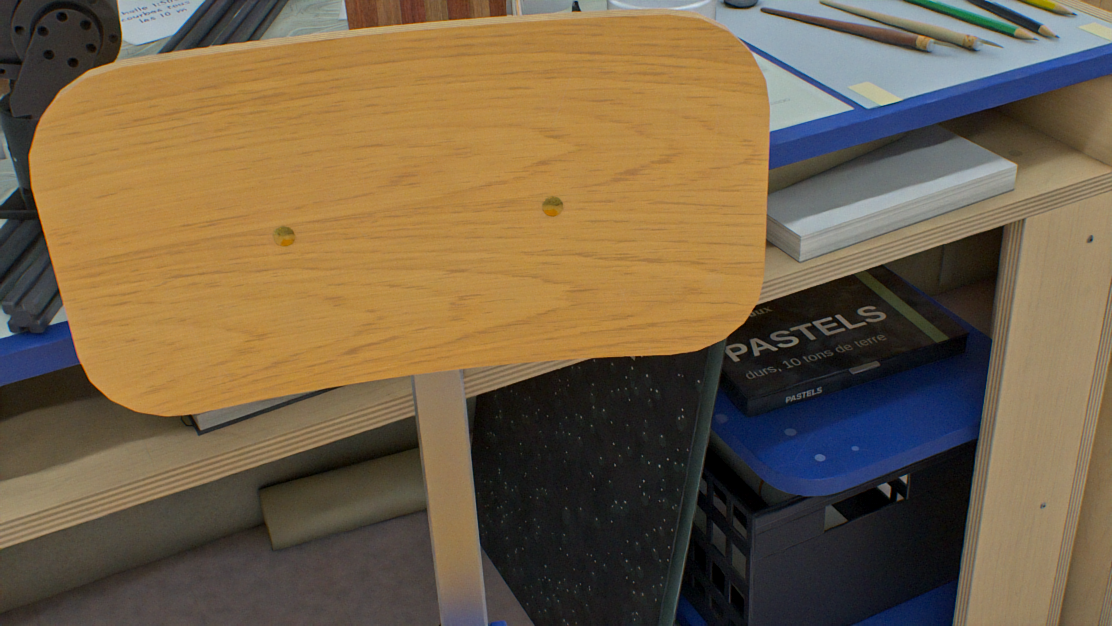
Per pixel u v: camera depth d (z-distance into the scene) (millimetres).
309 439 847
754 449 1183
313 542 1741
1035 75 999
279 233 689
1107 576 1373
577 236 716
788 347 1275
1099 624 1407
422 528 1755
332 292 714
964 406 1223
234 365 720
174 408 721
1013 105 1177
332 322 723
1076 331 1162
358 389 873
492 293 730
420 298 726
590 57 665
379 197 692
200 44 1100
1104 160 1099
